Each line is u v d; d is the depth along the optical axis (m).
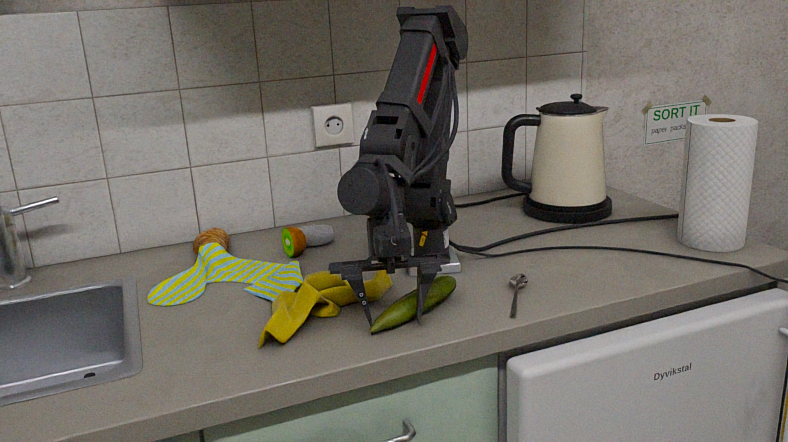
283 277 1.140
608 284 1.069
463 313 0.998
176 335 0.976
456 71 1.468
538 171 1.372
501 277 1.114
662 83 1.693
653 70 1.672
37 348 1.145
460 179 1.542
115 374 0.878
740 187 1.137
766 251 1.164
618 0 1.582
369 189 0.884
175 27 1.238
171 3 1.232
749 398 1.133
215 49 1.274
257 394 0.832
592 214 1.340
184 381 0.857
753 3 1.733
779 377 1.148
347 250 1.265
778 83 1.838
